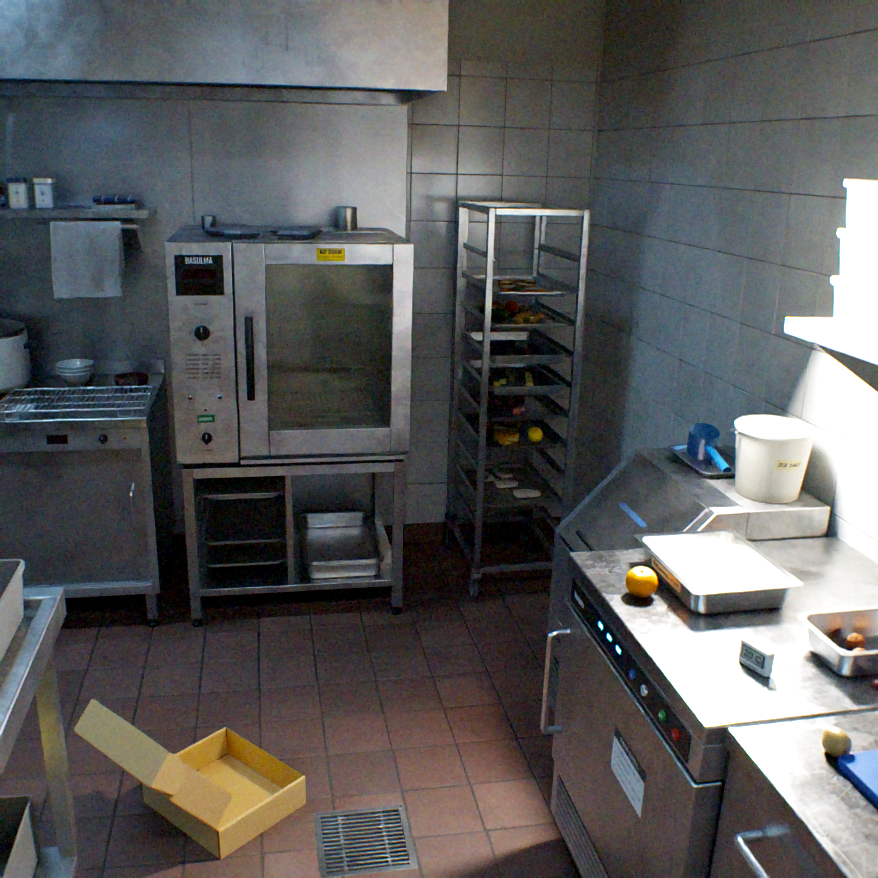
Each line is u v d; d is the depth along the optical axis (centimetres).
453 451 424.5
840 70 231.7
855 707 162.7
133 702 309.8
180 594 387.7
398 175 393.1
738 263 287.5
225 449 335.4
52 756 200.5
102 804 260.0
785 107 257.5
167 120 369.4
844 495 237.5
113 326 389.7
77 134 364.5
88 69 269.8
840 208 234.7
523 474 422.8
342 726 300.9
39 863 206.5
